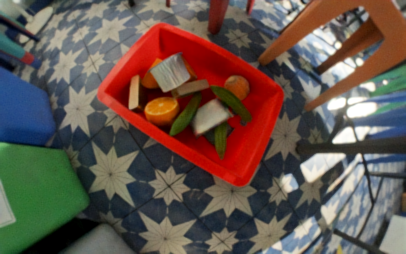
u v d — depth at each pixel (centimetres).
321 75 52.0
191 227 36.8
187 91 33.8
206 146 40.9
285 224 38.7
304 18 22.8
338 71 55.5
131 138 39.8
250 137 39.3
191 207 38.0
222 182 40.0
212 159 39.7
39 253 18.6
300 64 51.0
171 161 39.8
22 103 22.8
